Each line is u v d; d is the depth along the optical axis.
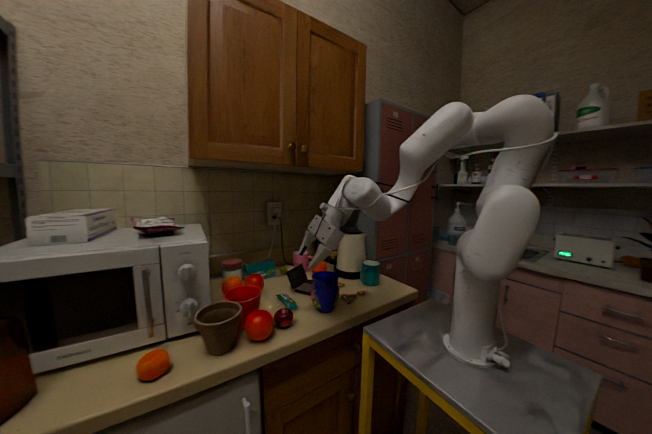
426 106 1.852
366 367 0.634
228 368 0.497
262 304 0.782
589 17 1.397
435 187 1.416
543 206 1.668
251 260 1.101
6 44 0.601
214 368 0.490
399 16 1.575
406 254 1.348
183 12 0.862
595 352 1.079
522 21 1.709
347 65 0.994
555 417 0.364
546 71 1.613
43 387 0.406
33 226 0.486
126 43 0.773
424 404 0.828
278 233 1.184
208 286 0.606
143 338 0.528
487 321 0.488
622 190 1.332
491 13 1.886
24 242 0.518
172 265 0.553
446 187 2.153
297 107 0.874
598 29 1.368
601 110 1.231
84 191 0.743
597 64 1.388
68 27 0.681
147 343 0.534
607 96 1.210
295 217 1.233
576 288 1.142
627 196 1.315
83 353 0.464
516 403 0.396
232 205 1.038
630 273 1.120
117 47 0.760
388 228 1.229
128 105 0.797
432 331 0.621
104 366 0.474
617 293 1.016
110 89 0.763
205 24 0.669
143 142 0.834
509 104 0.418
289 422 0.642
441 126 0.464
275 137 0.839
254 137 0.794
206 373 0.475
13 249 0.456
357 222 1.284
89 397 0.397
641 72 1.233
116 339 0.498
